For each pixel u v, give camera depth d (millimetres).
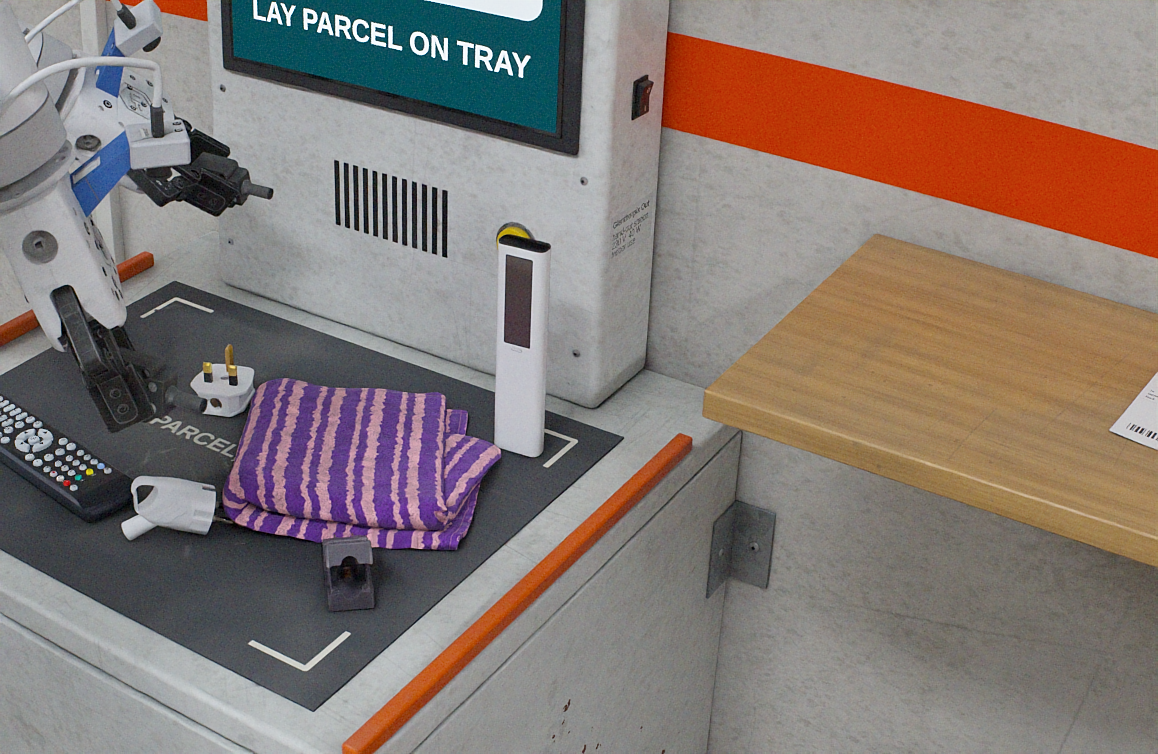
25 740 1144
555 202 1250
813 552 1381
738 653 1473
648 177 1280
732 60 1227
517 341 1204
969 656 1339
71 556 1101
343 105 1322
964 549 1299
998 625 1311
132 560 1102
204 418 1275
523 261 1170
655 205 1309
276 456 1162
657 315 1365
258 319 1430
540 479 1223
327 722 971
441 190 1304
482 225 1297
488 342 1345
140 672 1012
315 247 1405
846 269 1158
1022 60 1106
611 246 1256
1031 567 1272
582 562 1143
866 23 1157
